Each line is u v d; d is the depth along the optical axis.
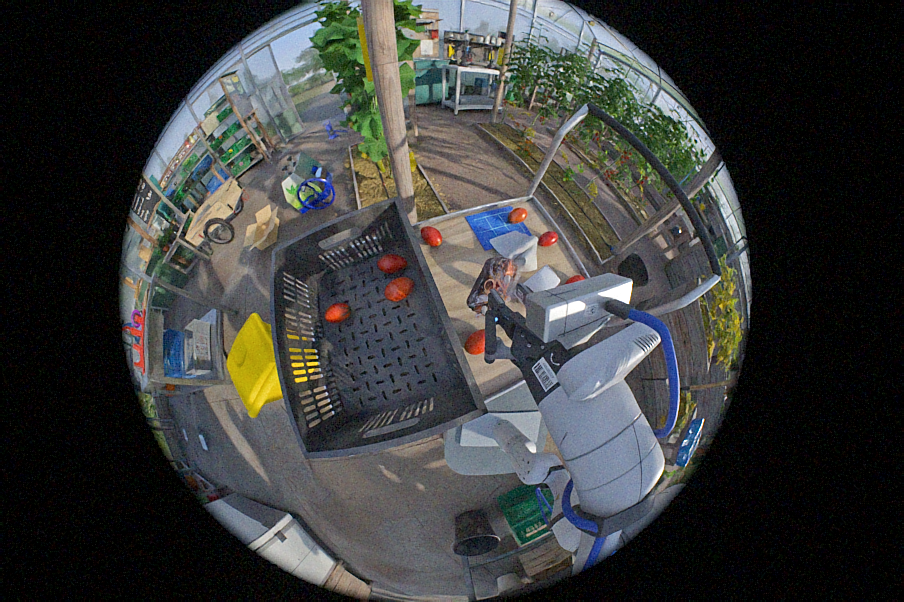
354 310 0.396
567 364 0.072
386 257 0.391
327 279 0.422
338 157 1.625
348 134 1.854
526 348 0.147
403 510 0.608
